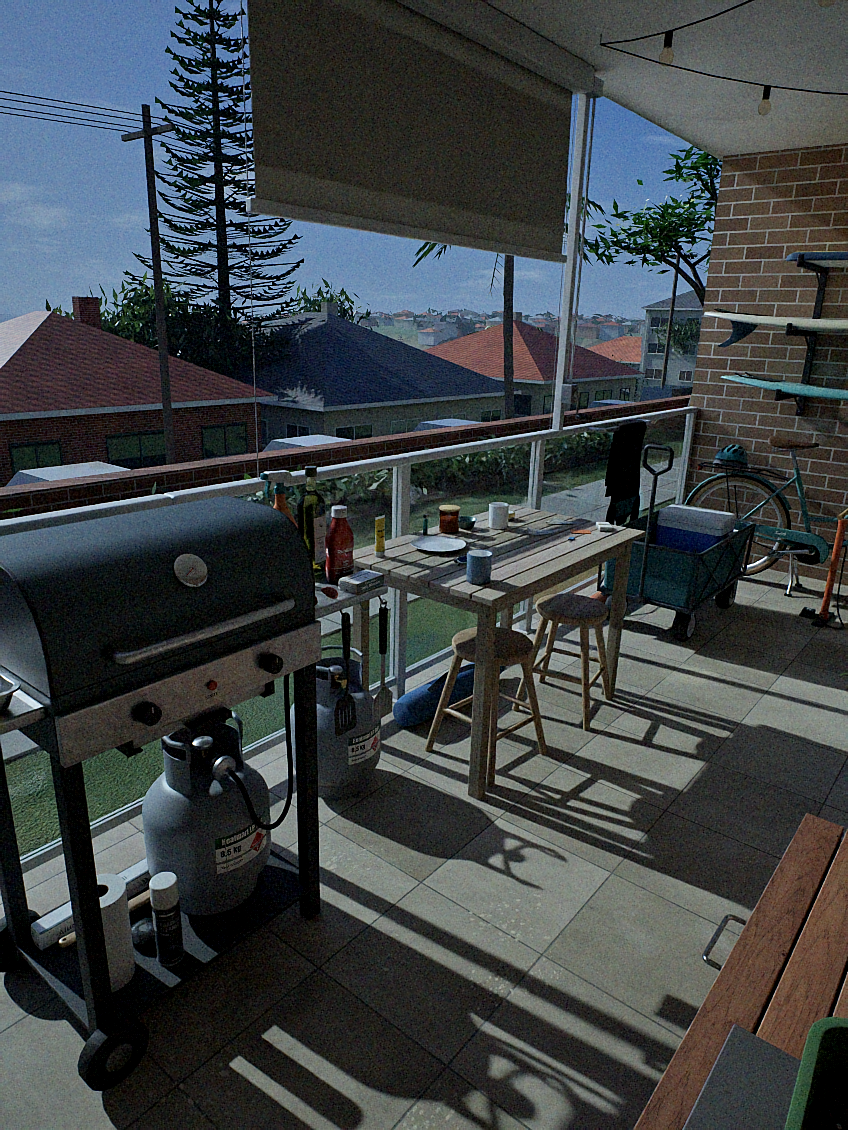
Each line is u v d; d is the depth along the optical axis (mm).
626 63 3163
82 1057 1499
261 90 2076
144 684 1425
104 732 1370
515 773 2695
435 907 2061
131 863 2190
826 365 4640
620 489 4201
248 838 1826
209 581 1524
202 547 1547
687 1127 633
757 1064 690
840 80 3277
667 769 2747
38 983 1785
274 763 2710
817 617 4233
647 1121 1056
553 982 1835
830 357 4617
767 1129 633
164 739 1775
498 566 2575
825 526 4846
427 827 2390
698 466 4889
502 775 2680
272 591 1643
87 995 1517
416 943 1939
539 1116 1519
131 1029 1551
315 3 2155
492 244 3005
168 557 1486
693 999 1798
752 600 4527
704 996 1807
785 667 3624
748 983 1288
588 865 2241
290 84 2145
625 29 2805
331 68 2245
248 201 2117
